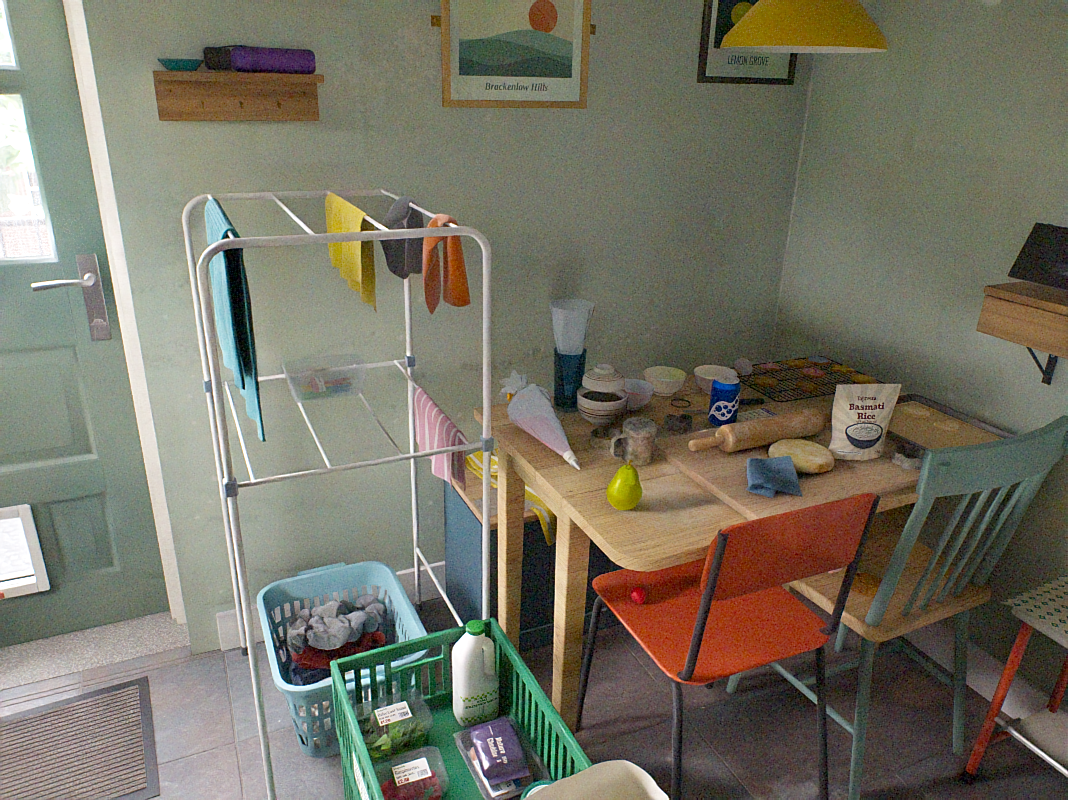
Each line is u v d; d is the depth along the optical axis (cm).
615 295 234.6
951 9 193.2
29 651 217.1
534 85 201.1
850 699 207.8
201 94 170.5
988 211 191.6
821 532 140.7
